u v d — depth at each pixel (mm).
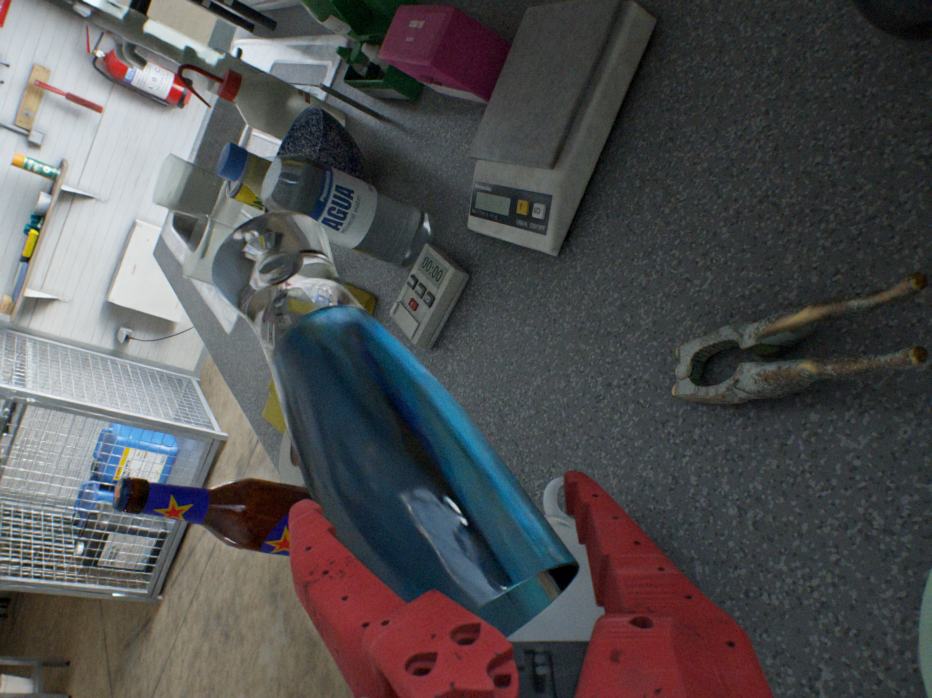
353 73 944
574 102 544
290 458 729
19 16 3367
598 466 492
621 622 136
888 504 343
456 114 778
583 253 560
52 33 3446
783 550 377
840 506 360
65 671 5027
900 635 325
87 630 4849
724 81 493
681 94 522
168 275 1646
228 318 1207
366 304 818
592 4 558
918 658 271
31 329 3839
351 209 691
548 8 605
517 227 601
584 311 542
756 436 406
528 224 588
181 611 3570
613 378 502
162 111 3774
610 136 571
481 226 650
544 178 570
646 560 168
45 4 3396
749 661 136
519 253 625
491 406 600
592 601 457
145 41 3630
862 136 403
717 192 473
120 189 3808
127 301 3922
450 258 703
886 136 392
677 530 430
